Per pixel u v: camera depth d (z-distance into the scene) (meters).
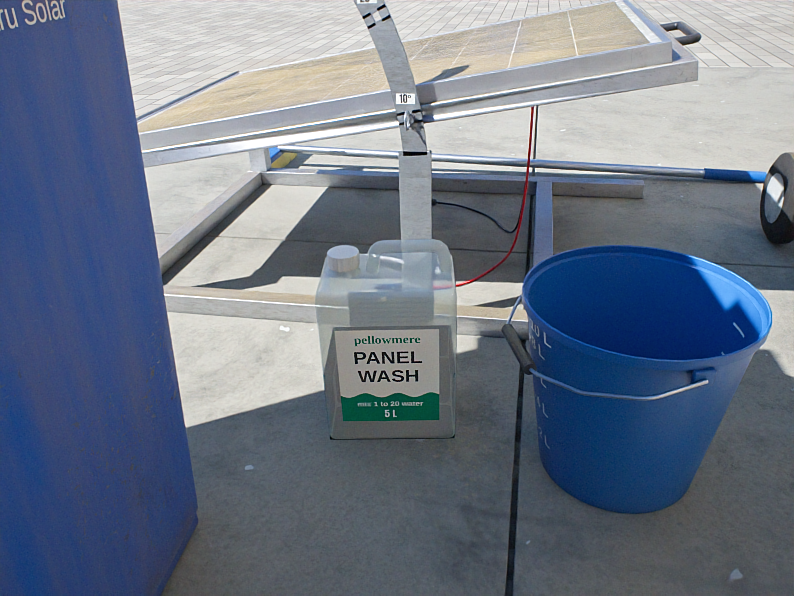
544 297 0.873
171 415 0.704
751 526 0.794
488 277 1.382
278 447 0.944
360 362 0.879
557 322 0.906
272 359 1.140
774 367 1.073
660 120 2.430
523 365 0.747
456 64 1.157
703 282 0.847
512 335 0.796
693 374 0.659
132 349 0.611
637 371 0.675
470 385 1.057
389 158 1.993
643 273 0.895
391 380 0.893
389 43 0.996
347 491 0.865
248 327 1.236
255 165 1.919
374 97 1.064
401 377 0.890
